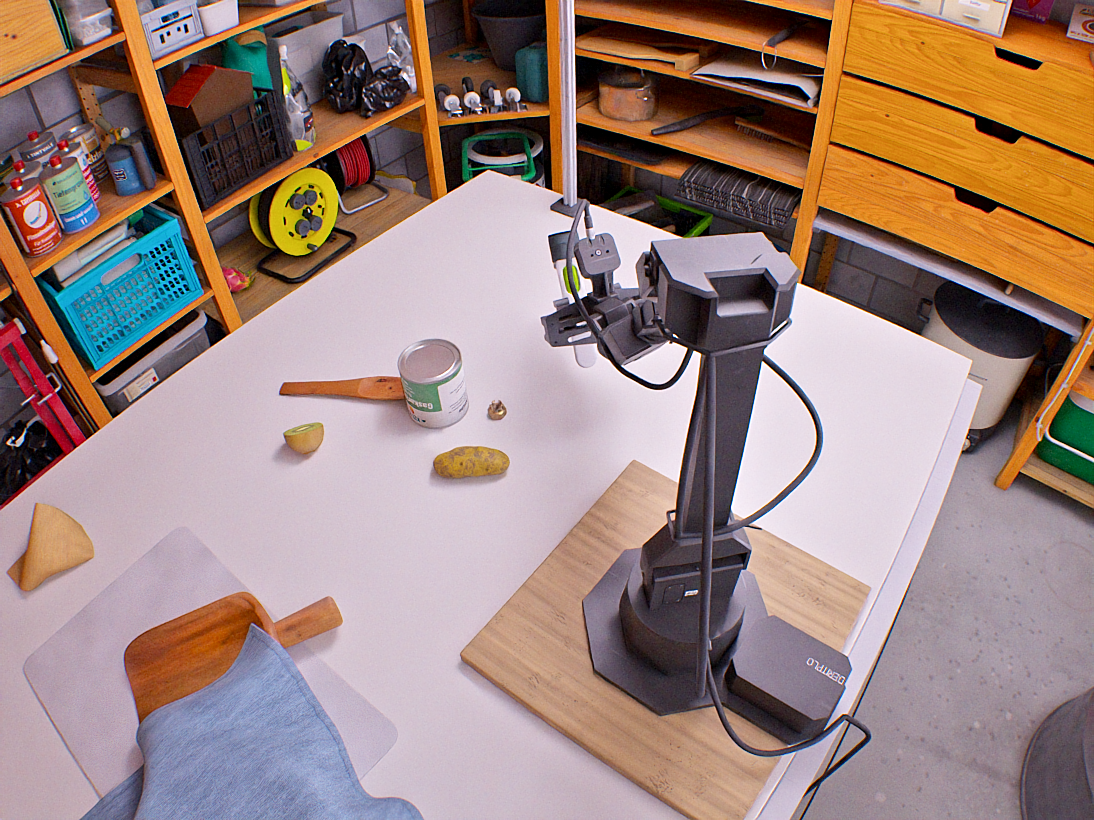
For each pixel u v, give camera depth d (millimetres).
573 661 733
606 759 656
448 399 966
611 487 895
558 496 910
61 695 706
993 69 1252
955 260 1689
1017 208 1409
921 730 1438
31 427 1603
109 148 1383
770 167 1834
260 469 959
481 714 712
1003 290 1609
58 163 1259
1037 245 1425
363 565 846
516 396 1040
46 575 811
